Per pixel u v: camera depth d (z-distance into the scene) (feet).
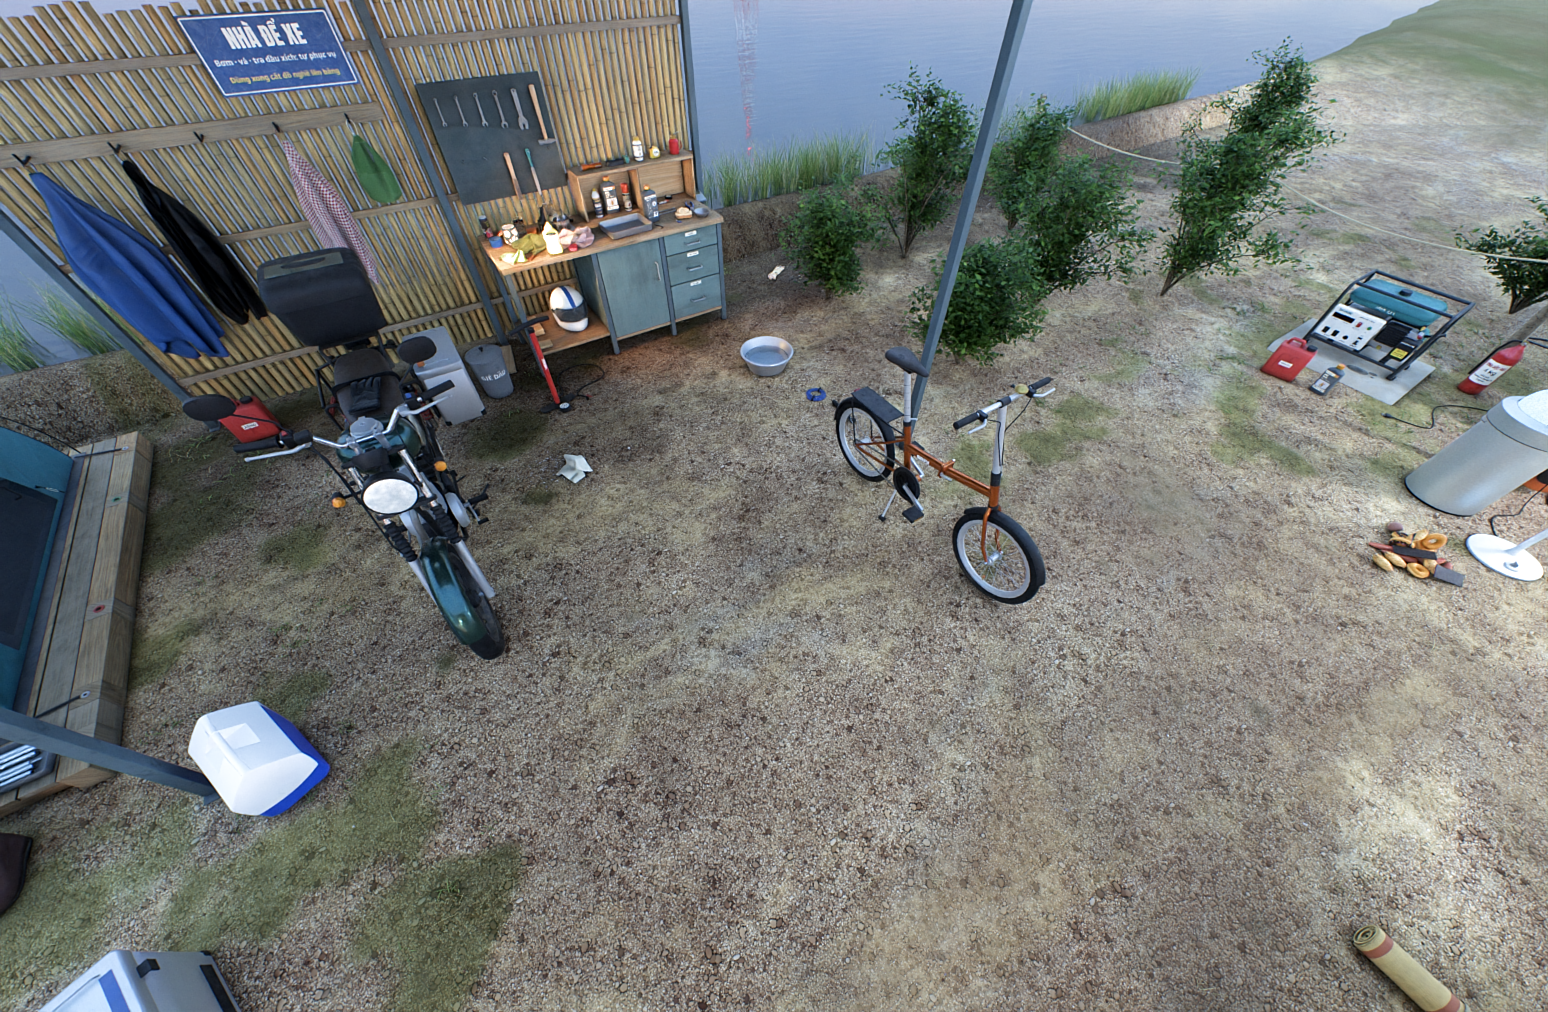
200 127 9.180
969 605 9.327
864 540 10.223
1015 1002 6.002
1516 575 9.831
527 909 6.482
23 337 12.737
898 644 8.826
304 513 10.459
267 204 10.347
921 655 8.705
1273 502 11.017
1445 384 13.791
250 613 9.026
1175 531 10.477
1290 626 9.148
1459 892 6.728
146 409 12.064
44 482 9.856
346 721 7.895
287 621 8.939
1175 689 8.394
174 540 9.991
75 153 8.647
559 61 11.368
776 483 11.166
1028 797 7.363
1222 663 8.689
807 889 6.652
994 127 7.297
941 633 8.968
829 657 8.660
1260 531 10.508
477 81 10.674
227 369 11.560
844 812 7.211
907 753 7.715
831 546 10.119
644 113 12.861
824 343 14.618
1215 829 7.143
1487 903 6.658
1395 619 9.267
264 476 11.087
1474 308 16.389
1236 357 14.461
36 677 7.835
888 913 6.507
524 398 12.879
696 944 6.291
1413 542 10.383
